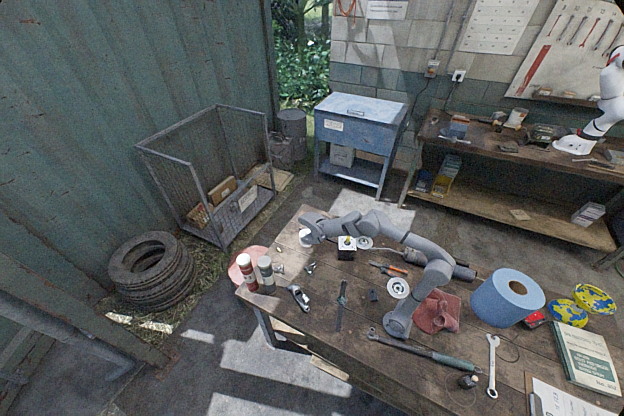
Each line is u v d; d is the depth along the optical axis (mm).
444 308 1018
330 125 2452
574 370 868
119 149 1757
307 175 3166
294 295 1079
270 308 1063
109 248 1947
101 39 1480
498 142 1975
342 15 2353
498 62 2055
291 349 1717
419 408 1308
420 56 2273
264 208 2747
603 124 1683
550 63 1901
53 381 1598
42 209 1488
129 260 1890
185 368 1638
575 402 818
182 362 1664
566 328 969
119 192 1885
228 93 2540
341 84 2781
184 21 1910
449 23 2040
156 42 1780
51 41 1303
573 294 955
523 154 1842
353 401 1504
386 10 2170
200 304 1956
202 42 2064
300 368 1633
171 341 1760
